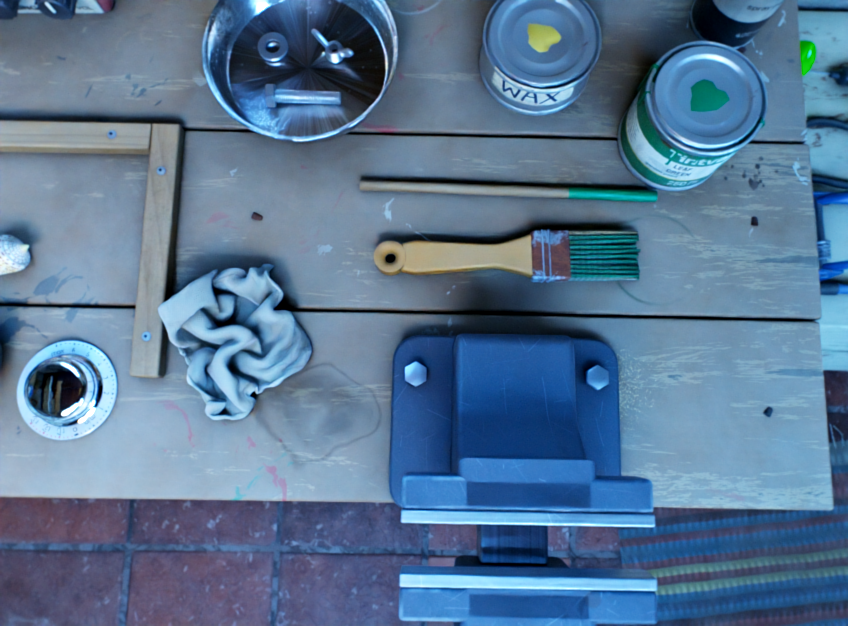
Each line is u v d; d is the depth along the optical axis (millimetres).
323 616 1315
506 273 525
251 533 1337
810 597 1332
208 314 499
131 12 555
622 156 539
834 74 823
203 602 1316
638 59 556
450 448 490
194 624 1309
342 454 502
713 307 524
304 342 508
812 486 504
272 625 1313
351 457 502
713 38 548
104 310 516
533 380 440
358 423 506
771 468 505
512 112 547
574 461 381
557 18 518
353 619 1315
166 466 498
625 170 540
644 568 1335
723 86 473
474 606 368
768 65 557
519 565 432
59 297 517
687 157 476
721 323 522
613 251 517
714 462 505
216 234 527
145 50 550
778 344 520
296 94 519
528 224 532
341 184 535
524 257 515
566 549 1342
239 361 501
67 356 506
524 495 377
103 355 507
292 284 521
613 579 371
